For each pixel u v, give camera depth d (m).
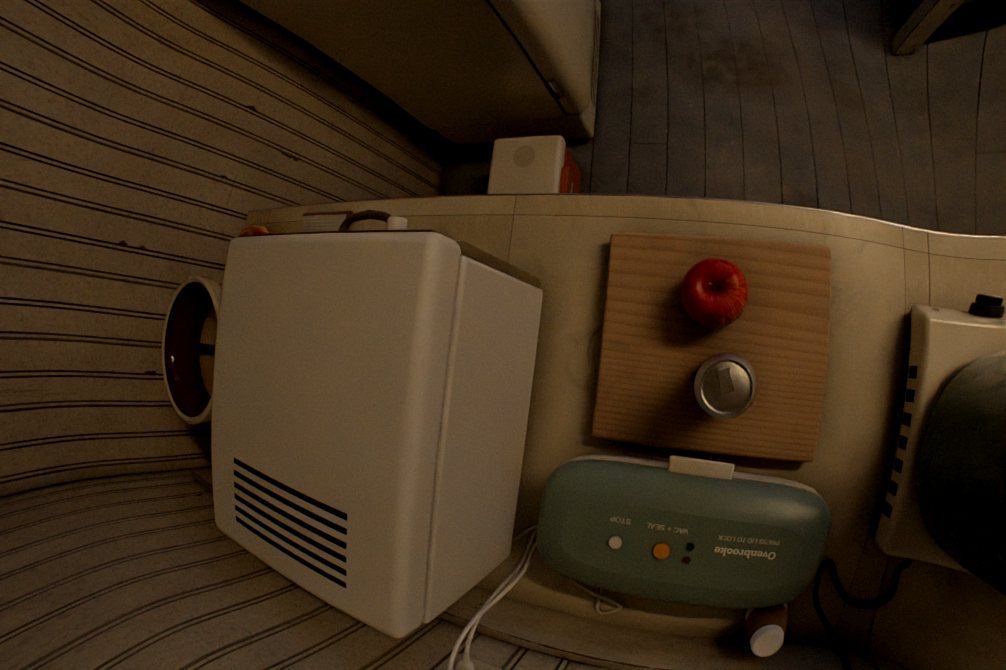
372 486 0.399
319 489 0.426
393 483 0.390
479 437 0.502
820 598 0.458
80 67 0.559
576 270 0.651
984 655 0.376
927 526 0.341
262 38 0.938
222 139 0.919
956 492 0.287
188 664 0.331
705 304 0.480
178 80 0.743
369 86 1.375
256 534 0.468
